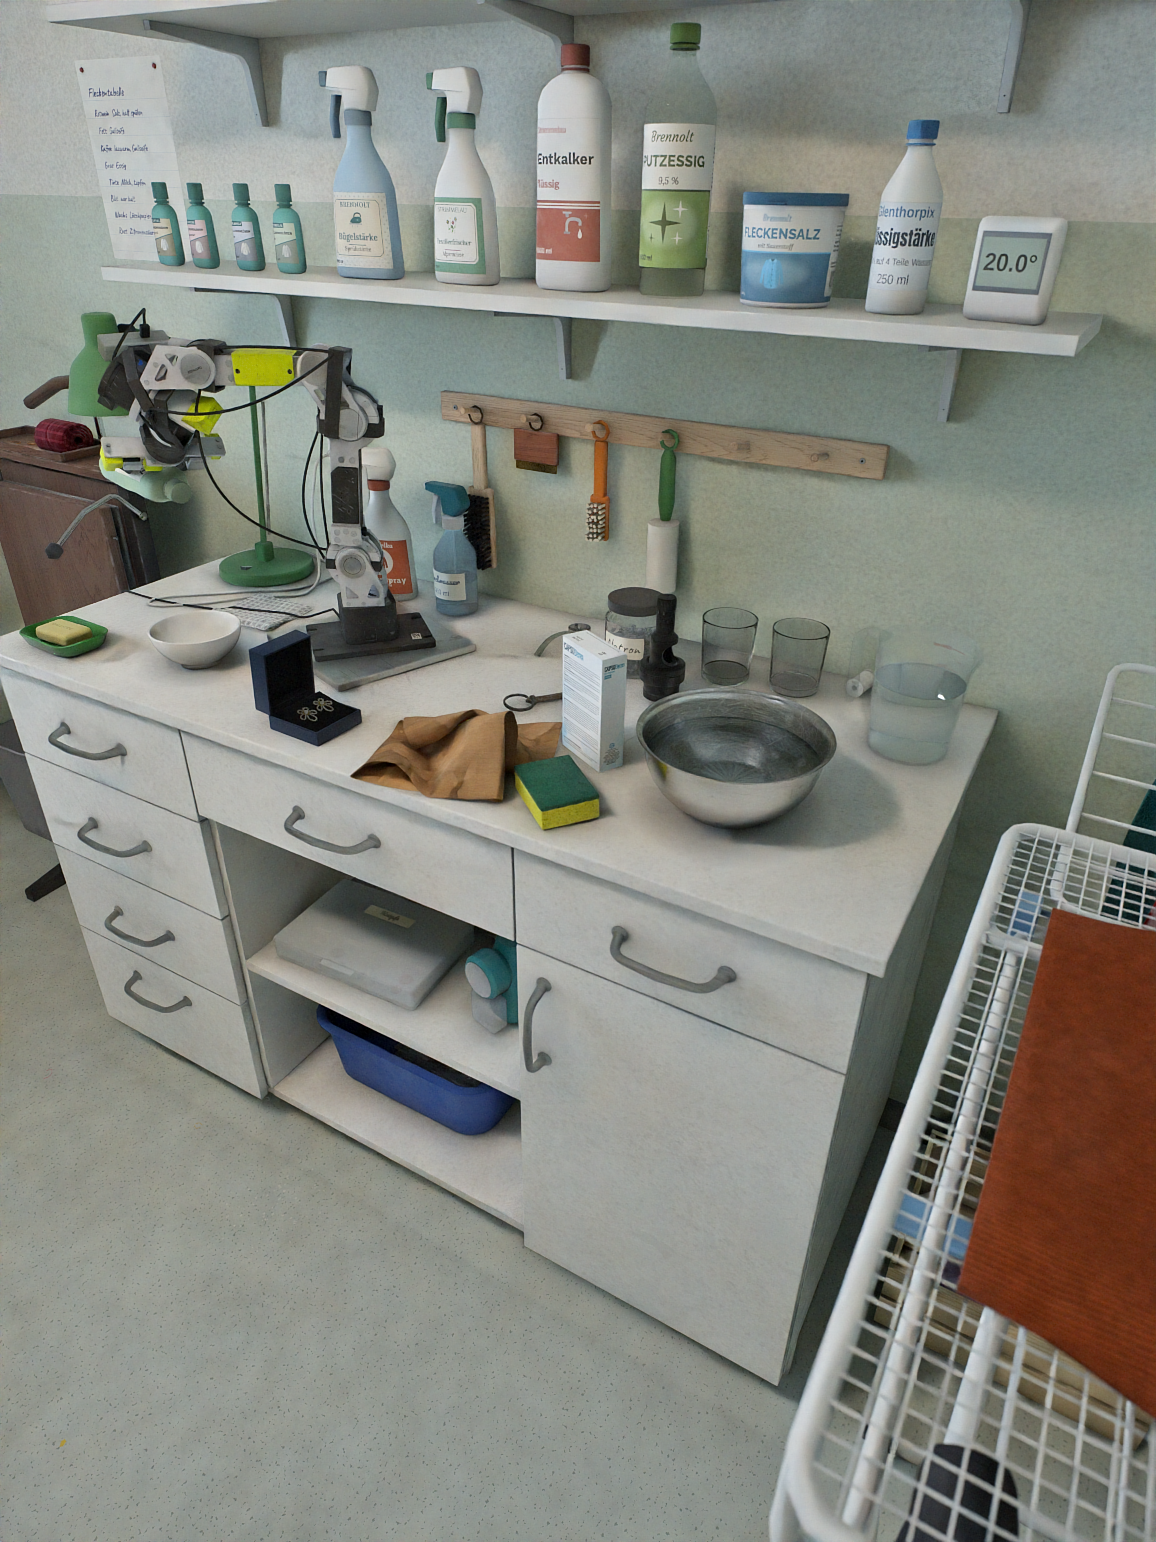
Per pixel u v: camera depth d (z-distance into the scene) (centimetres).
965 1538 48.5
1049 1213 51.0
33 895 230.1
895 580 134.8
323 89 144.9
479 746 114.2
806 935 93.7
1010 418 119.0
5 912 228.0
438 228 128.7
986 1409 137.5
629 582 156.2
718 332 131.9
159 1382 139.0
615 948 105.4
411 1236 159.0
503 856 112.4
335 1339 144.6
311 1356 142.4
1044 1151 54.3
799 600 143.1
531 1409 136.7
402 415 163.8
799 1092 105.4
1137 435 113.3
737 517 142.2
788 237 105.4
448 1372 140.8
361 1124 166.0
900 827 109.6
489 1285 152.1
